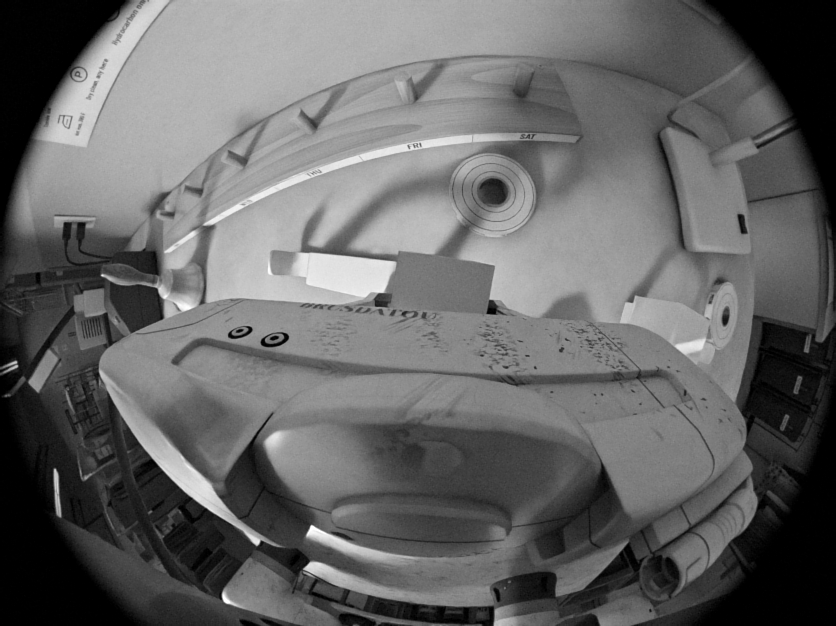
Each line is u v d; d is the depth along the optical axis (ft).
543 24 0.325
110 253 1.059
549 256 0.617
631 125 0.465
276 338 0.182
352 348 0.180
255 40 0.296
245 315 0.226
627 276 0.573
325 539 1.009
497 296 0.662
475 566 0.849
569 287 0.619
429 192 0.649
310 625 0.525
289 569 0.961
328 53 0.465
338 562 1.074
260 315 0.228
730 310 0.423
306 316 0.232
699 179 0.362
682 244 0.499
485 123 0.537
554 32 0.347
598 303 0.607
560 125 0.494
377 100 0.572
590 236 0.582
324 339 0.190
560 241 0.604
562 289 0.624
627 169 0.510
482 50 0.508
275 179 0.670
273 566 0.898
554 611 0.485
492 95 0.513
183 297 0.773
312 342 0.184
